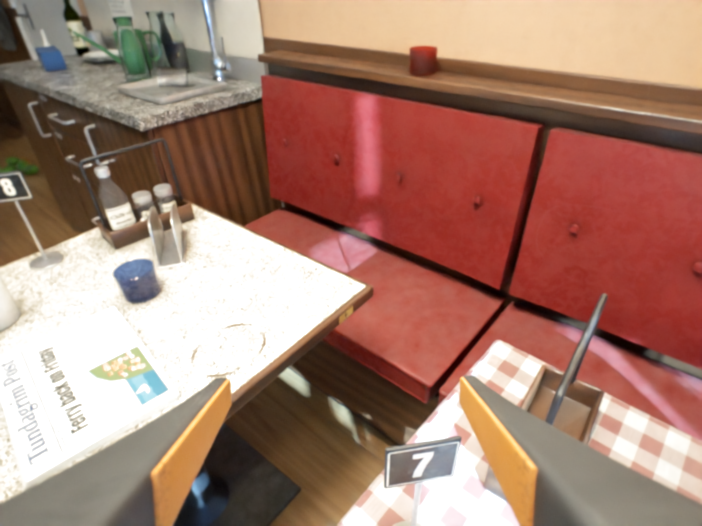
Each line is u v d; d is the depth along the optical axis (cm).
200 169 154.0
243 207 175.1
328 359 135.4
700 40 84.1
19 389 66.8
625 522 6.8
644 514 7.0
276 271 92.3
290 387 159.6
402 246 138.0
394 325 119.2
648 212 90.2
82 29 217.0
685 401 97.3
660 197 88.0
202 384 68.0
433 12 114.5
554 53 100.9
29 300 86.0
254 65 161.3
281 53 144.5
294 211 174.3
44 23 275.2
